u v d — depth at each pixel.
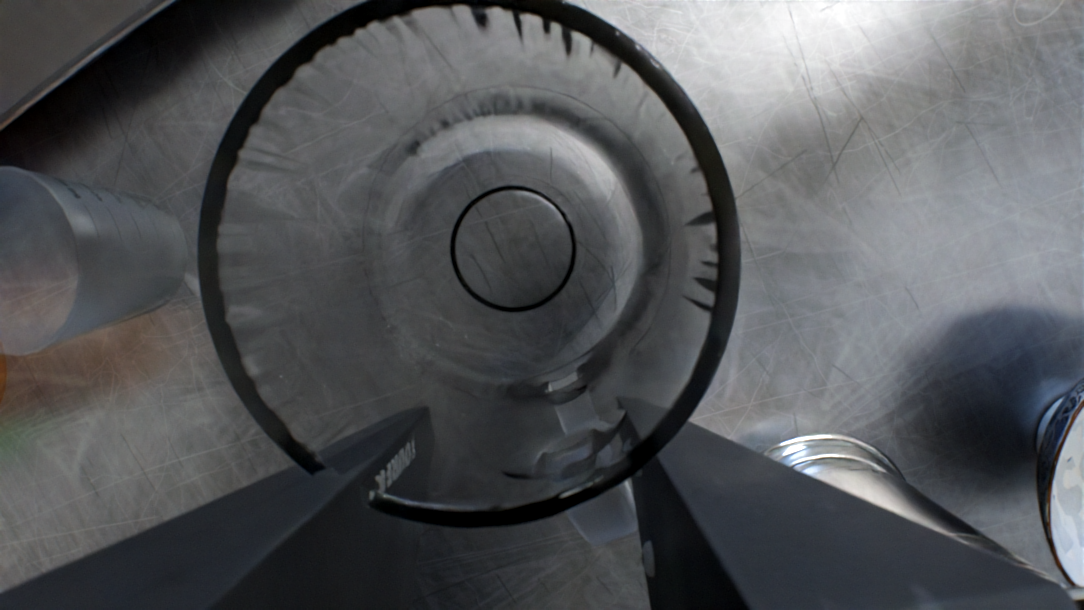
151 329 0.180
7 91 0.168
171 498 0.187
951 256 0.180
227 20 0.169
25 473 0.186
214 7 0.169
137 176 0.175
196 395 0.183
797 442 0.184
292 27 0.170
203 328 0.180
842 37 0.172
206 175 0.175
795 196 0.177
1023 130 0.175
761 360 0.183
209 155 0.174
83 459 0.185
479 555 0.190
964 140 0.176
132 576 0.051
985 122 0.175
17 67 0.167
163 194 0.175
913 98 0.174
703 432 0.099
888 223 0.179
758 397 0.185
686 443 0.092
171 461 0.186
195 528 0.064
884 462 0.184
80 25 0.166
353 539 0.080
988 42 0.172
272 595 0.057
